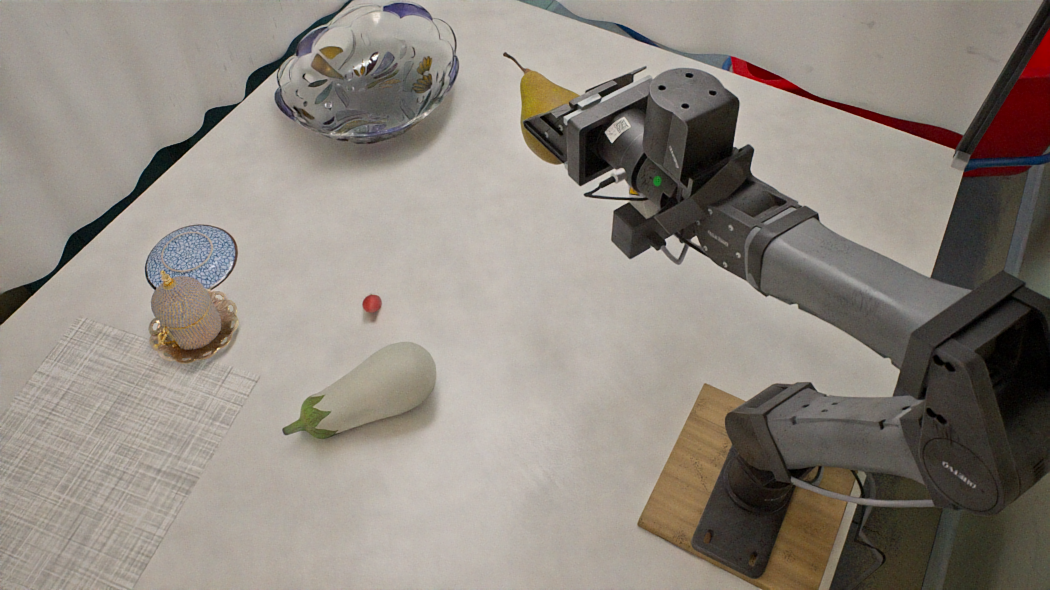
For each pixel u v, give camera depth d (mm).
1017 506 1412
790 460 718
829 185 1136
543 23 1343
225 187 1134
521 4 1372
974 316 498
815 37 1179
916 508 1771
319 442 913
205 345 976
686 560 837
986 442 484
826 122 1209
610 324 1003
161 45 1079
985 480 499
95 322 1003
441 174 1147
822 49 1183
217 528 856
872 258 574
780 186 1135
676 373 963
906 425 561
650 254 1065
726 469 860
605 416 931
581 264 1056
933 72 1139
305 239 1080
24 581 821
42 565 831
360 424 899
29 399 941
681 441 896
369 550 843
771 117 1214
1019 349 517
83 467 893
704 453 887
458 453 905
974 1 1044
